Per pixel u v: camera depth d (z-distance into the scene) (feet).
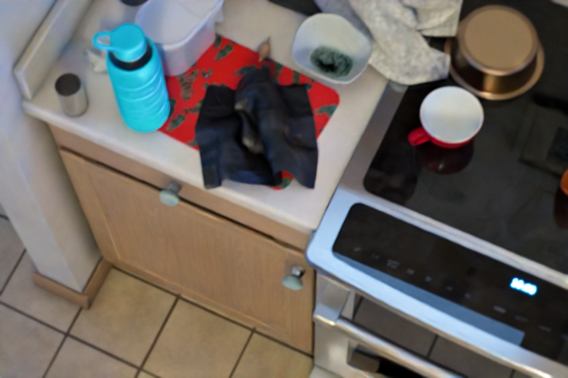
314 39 7.049
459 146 6.695
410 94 6.981
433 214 6.673
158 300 9.680
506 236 6.617
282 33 7.197
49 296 9.695
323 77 6.802
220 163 6.689
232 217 7.296
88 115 6.980
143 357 9.485
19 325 9.595
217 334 9.562
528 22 6.935
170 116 6.968
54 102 7.017
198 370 9.442
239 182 6.671
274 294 8.338
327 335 7.927
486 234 6.623
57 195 8.197
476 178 6.761
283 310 8.569
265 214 6.817
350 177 6.770
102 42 7.087
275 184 6.781
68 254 8.872
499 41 6.885
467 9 7.218
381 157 6.817
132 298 9.688
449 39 7.129
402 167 6.791
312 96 7.016
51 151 7.787
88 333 9.567
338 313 6.942
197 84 7.053
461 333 6.447
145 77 6.374
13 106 6.962
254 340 9.541
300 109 6.971
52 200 8.144
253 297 8.615
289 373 9.429
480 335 6.438
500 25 6.930
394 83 7.013
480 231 6.630
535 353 6.389
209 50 7.147
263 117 6.740
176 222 7.929
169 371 9.439
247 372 9.434
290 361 9.469
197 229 7.863
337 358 8.293
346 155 6.865
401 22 7.030
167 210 7.801
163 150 6.884
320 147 6.887
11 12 6.453
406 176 6.768
